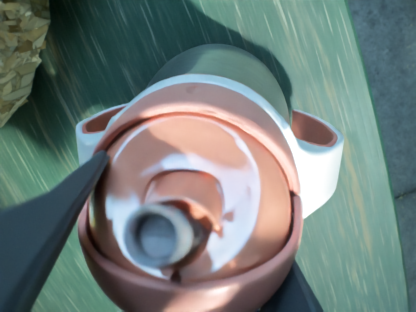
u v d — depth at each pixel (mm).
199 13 197
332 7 190
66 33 205
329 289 265
